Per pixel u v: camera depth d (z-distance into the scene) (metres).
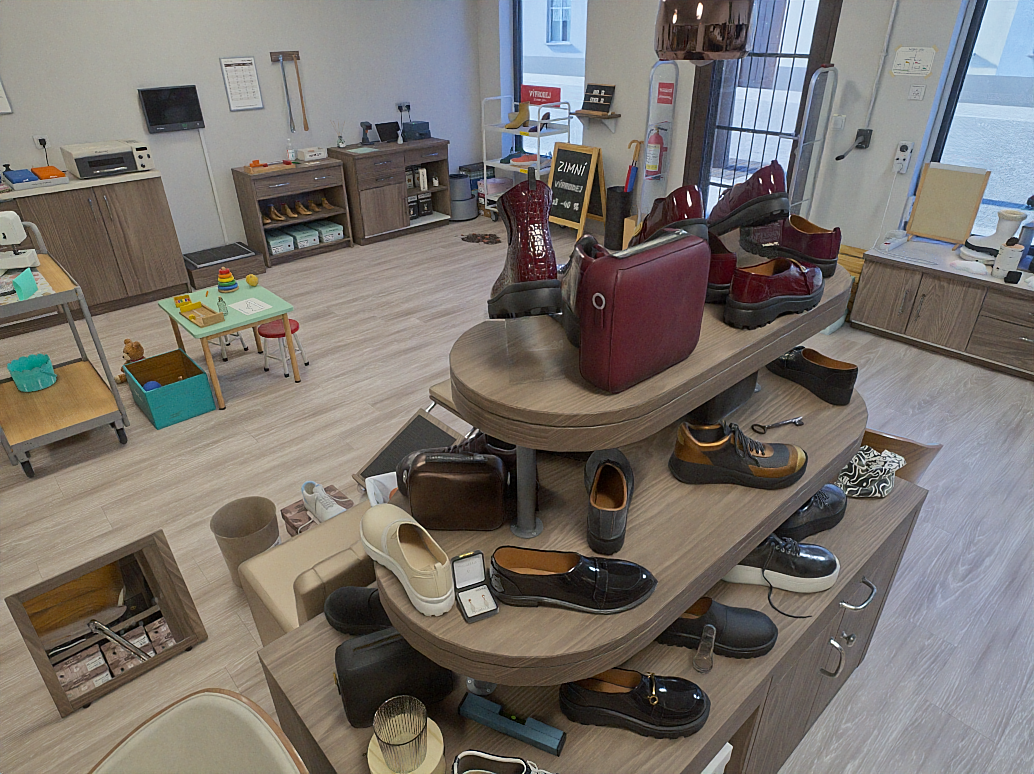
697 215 1.065
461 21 6.201
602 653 0.959
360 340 4.180
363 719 1.152
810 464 1.316
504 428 0.942
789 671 1.398
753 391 1.505
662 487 1.260
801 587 1.428
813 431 1.418
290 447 3.150
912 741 1.840
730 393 1.421
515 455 1.188
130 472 2.996
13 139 4.327
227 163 5.268
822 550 1.451
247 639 2.179
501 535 1.151
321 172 5.425
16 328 4.316
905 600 2.277
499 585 0.993
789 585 1.434
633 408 0.915
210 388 3.407
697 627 1.288
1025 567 2.402
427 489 1.110
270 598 1.817
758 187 1.220
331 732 1.175
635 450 1.367
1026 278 3.524
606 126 5.602
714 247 1.287
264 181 5.142
